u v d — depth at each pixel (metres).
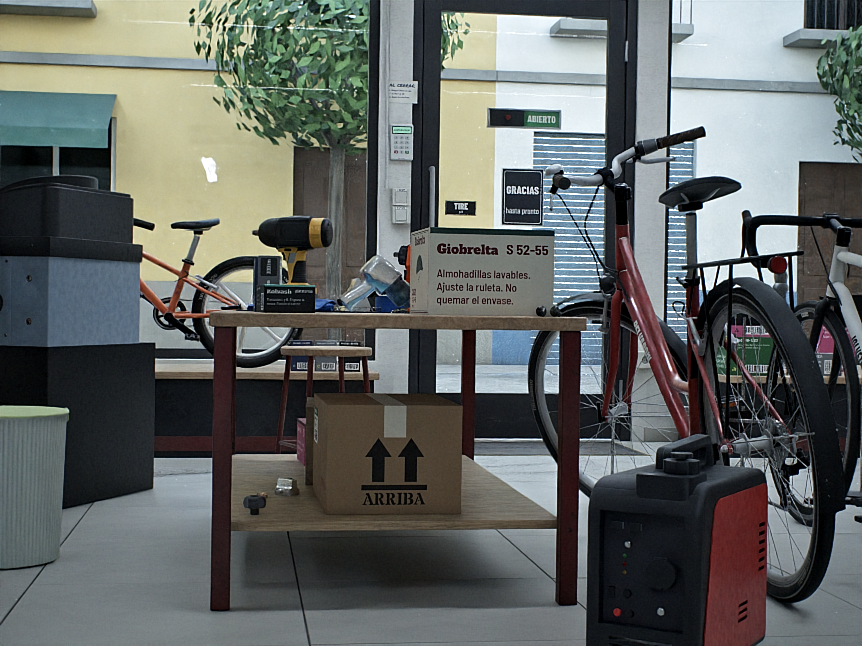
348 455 2.986
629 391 4.101
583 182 3.794
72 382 4.230
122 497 4.487
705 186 3.153
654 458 5.915
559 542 2.937
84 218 4.282
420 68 6.509
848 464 3.790
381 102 6.466
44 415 3.273
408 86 6.479
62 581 3.120
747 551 2.465
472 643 2.591
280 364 6.418
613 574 2.341
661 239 6.657
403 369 6.496
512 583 3.164
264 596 2.984
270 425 5.710
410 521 2.917
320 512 3.016
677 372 3.855
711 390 3.138
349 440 2.986
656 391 6.664
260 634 2.640
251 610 2.846
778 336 2.786
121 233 4.483
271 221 3.720
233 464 3.906
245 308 5.960
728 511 2.365
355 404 3.011
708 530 2.282
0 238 4.162
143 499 4.447
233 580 3.157
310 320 2.843
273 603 2.916
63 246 4.167
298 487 3.429
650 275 6.652
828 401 2.680
